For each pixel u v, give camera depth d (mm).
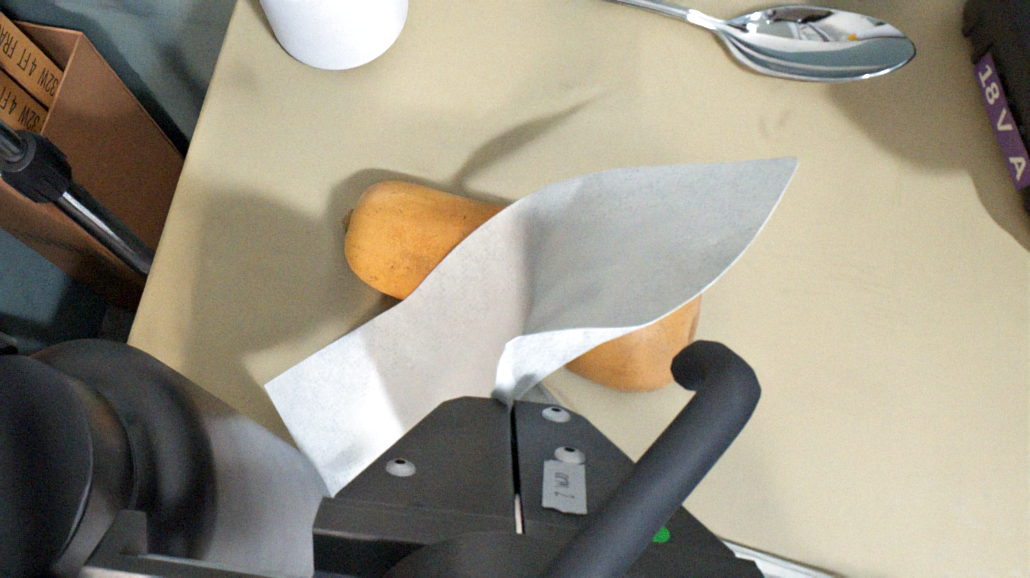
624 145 442
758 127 429
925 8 432
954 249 389
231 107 510
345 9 444
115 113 1000
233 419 298
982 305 379
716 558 168
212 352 453
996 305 378
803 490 367
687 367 109
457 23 494
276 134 495
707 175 314
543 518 192
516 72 472
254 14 533
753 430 379
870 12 438
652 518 88
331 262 456
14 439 219
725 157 427
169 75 1037
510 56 477
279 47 518
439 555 156
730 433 92
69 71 903
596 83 458
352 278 450
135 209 1075
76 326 1350
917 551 353
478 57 482
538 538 156
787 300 396
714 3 460
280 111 500
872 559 355
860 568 355
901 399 372
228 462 263
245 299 460
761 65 430
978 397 367
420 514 182
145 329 468
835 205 406
